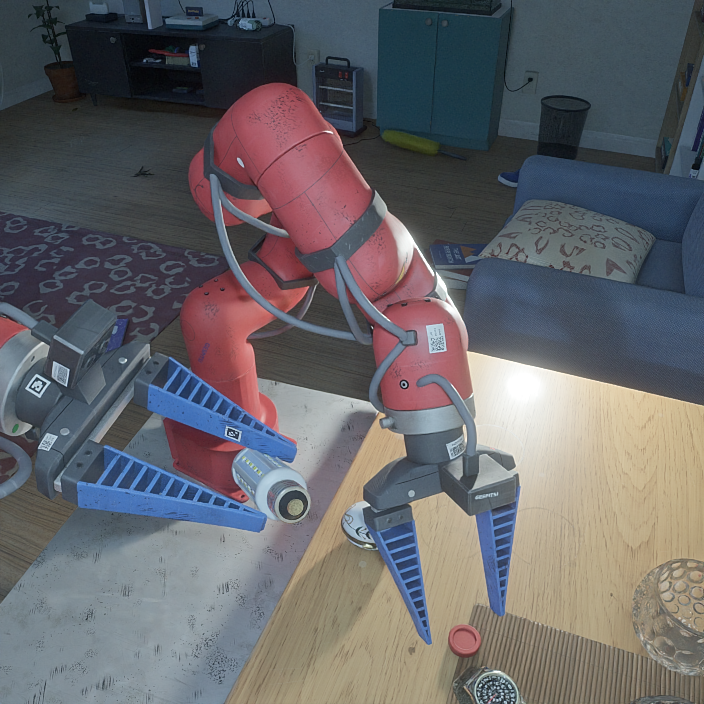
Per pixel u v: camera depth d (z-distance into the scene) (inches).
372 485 21.55
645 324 51.76
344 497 28.74
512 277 55.12
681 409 33.16
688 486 29.07
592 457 30.56
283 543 31.52
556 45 133.25
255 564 30.57
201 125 154.17
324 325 88.52
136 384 19.10
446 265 94.27
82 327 16.10
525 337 56.68
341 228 19.92
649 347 52.68
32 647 27.13
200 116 159.60
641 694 21.60
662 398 33.84
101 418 18.22
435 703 21.61
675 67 127.13
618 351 53.99
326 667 22.64
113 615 28.41
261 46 139.08
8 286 96.55
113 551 31.09
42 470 16.14
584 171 73.87
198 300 28.72
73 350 15.68
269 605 28.87
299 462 35.73
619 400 33.74
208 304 28.66
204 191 23.06
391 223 20.84
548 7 129.65
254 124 20.02
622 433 31.81
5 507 63.75
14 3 163.02
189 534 31.92
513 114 144.87
